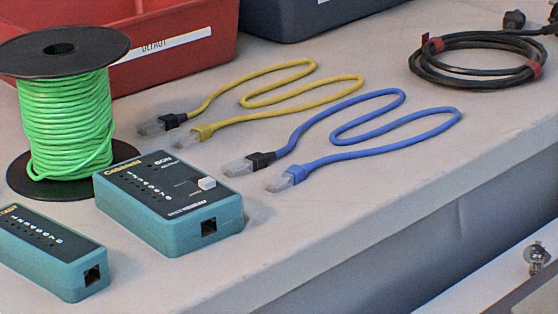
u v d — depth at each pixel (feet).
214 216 2.289
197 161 2.689
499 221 2.942
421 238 2.689
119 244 2.324
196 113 2.926
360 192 2.507
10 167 2.672
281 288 2.288
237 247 2.297
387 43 3.434
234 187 2.553
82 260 2.097
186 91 3.119
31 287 2.171
